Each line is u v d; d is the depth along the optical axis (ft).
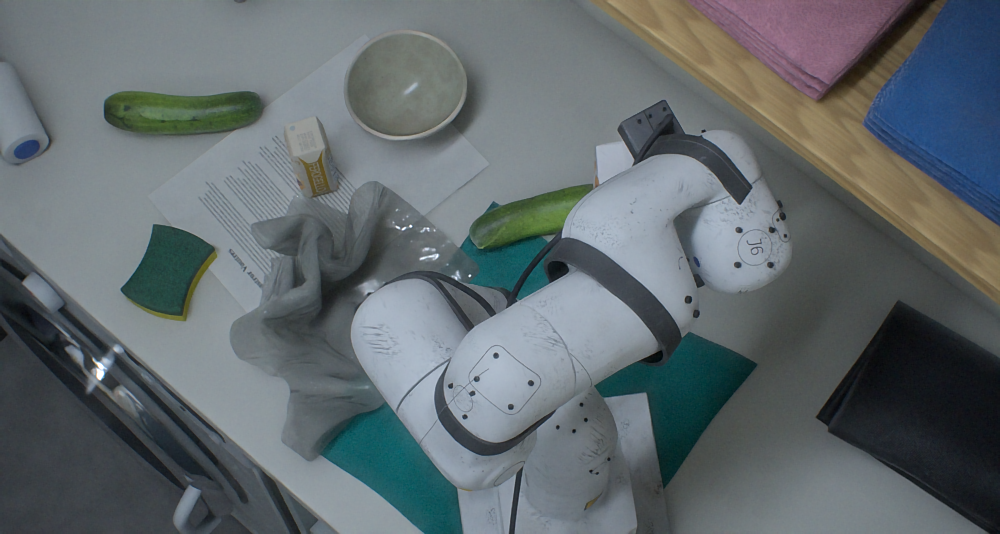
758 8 4.181
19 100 6.052
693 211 4.275
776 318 5.896
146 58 6.281
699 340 5.862
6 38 6.317
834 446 5.728
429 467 5.706
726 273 4.271
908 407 5.729
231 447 6.119
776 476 5.691
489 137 6.154
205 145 6.148
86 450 8.789
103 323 5.901
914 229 4.102
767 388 5.804
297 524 7.002
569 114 6.186
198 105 6.060
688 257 4.378
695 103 6.201
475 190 6.078
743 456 5.717
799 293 5.930
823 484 5.680
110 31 6.324
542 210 5.906
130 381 6.698
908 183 4.136
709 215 4.259
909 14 4.294
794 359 5.841
